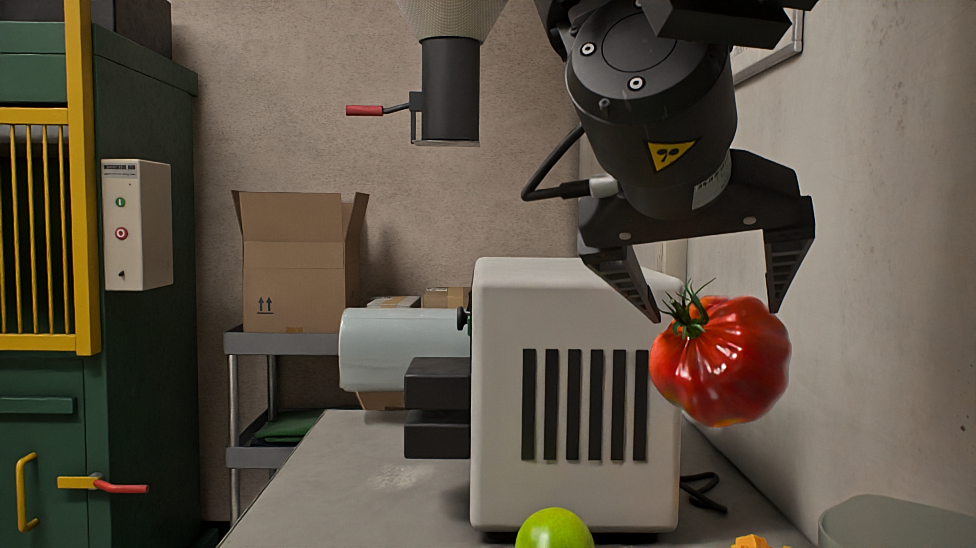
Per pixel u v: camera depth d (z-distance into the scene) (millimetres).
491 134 2651
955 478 542
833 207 735
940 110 565
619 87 260
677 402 484
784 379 463
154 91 2238
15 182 1891
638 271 431
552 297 727
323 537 766
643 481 744
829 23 747
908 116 607
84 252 1886
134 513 2136
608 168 302
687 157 280
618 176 301
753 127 953
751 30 242
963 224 536
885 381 637
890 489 628
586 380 735
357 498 871
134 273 1947
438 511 836
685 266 1254
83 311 1898
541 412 737
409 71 2629
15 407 1951
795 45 808
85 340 1904
